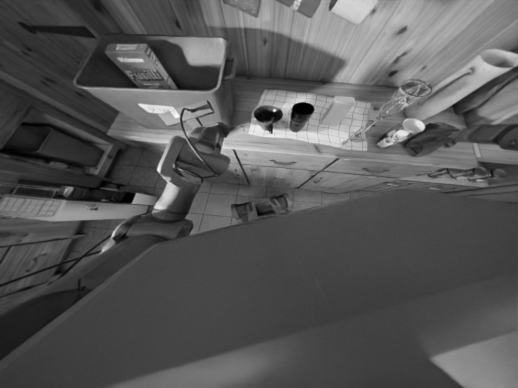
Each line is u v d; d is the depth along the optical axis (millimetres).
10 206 753
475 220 51
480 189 894
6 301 900
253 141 517
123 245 207
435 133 429
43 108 931
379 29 425
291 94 580
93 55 374
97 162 1315
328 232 58
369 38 448
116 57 380
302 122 455
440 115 556
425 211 59
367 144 517
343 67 539
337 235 55
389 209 65
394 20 403
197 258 56
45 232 1016
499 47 439
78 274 140
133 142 1411
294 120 453
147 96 365
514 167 778
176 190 270
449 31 415
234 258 53
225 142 515
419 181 909
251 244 59
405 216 59
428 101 475
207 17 435
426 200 66
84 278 135
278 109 466
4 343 68
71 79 714
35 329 74
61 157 1081
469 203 59
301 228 63
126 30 488
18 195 770
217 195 1374
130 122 537
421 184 940
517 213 50
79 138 1317
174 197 274
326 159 578
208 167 264
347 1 254
